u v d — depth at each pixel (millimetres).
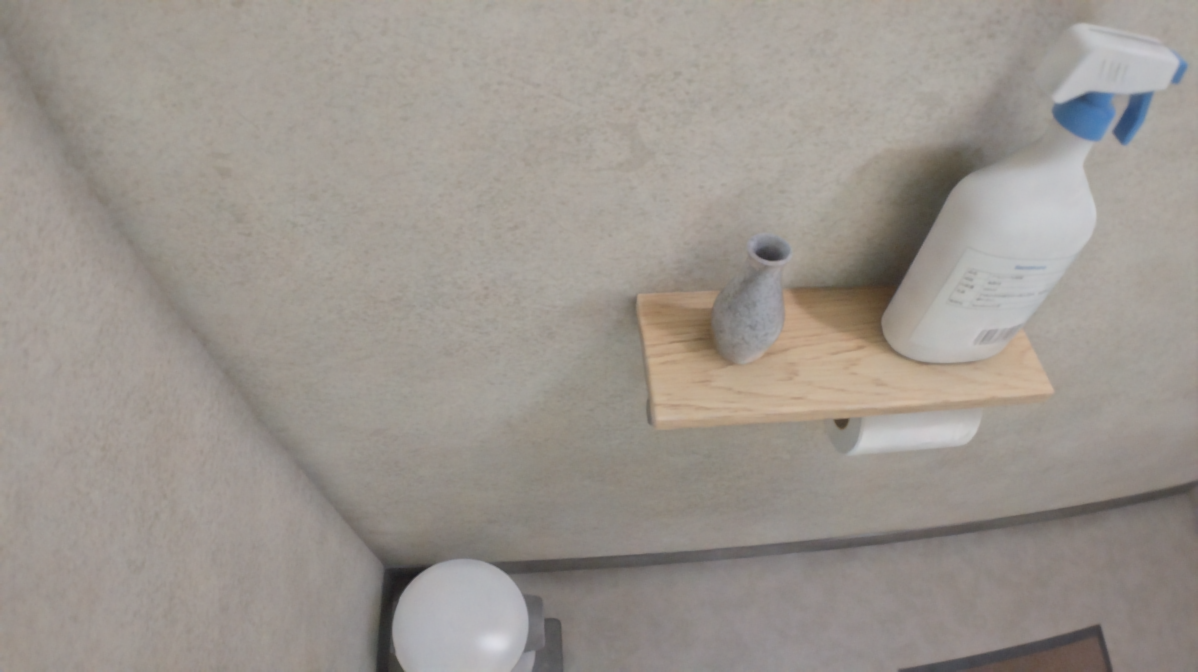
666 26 319
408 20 308
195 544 486
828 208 431
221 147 361
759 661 988
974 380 446
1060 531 1087
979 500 961
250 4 290
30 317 318
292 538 682
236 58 314
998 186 338
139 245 419
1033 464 856
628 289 494
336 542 819
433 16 307
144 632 403
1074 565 1046
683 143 383
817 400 439
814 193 419
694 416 434
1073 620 986
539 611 818
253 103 339
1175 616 960
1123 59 253
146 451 431
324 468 723
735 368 455
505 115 360
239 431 579
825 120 370
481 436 676
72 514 345
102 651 354
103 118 332
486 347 546
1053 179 319
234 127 350
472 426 657
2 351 295
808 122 372
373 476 745
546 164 391
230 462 558
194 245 425
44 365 330
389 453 698
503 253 454
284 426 639
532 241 446
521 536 938
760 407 436
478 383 591
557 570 1077
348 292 478
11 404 300
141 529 416
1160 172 395
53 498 329
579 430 676
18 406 306
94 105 323
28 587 297
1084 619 985
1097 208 431
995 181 340
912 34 321
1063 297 525
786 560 1084
